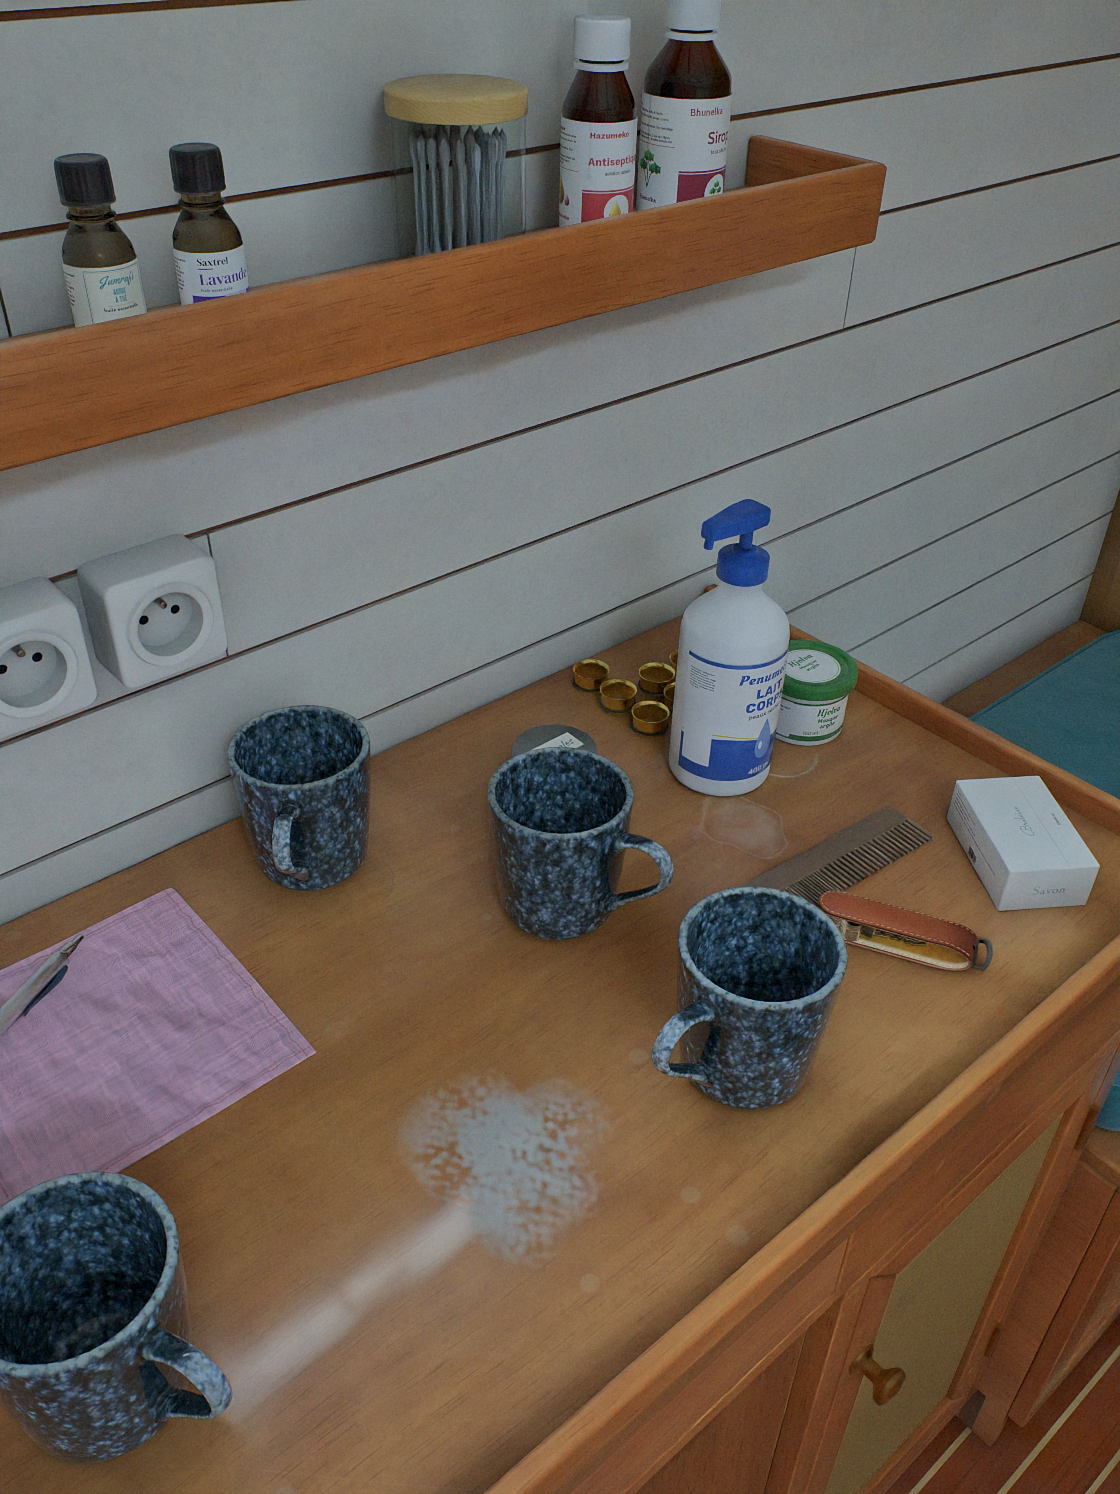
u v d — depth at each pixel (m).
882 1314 0.801
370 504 0.798
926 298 1.094
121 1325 0.553
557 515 0.916
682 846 0.829
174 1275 0.484
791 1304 0.651
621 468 0.938
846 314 1.030
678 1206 0.615
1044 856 0.777
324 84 0.650
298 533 0.772
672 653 0.993
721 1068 0.635
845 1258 0.681
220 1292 0.575
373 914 0.773
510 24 0.704
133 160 0.605
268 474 0.738
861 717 0.953
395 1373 0.546
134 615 0.679
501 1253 0.593
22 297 0.601
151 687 0.758
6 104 0.559
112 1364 0.464
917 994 0.729
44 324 0.614
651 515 0.986
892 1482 1.154
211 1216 0.605
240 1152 0.634
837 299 1.013
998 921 0.779
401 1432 0.527
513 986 0.728
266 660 0.802
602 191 0.711
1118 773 1.304
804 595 1.190
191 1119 0.649
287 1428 0.527
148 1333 0.472
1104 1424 1.277
